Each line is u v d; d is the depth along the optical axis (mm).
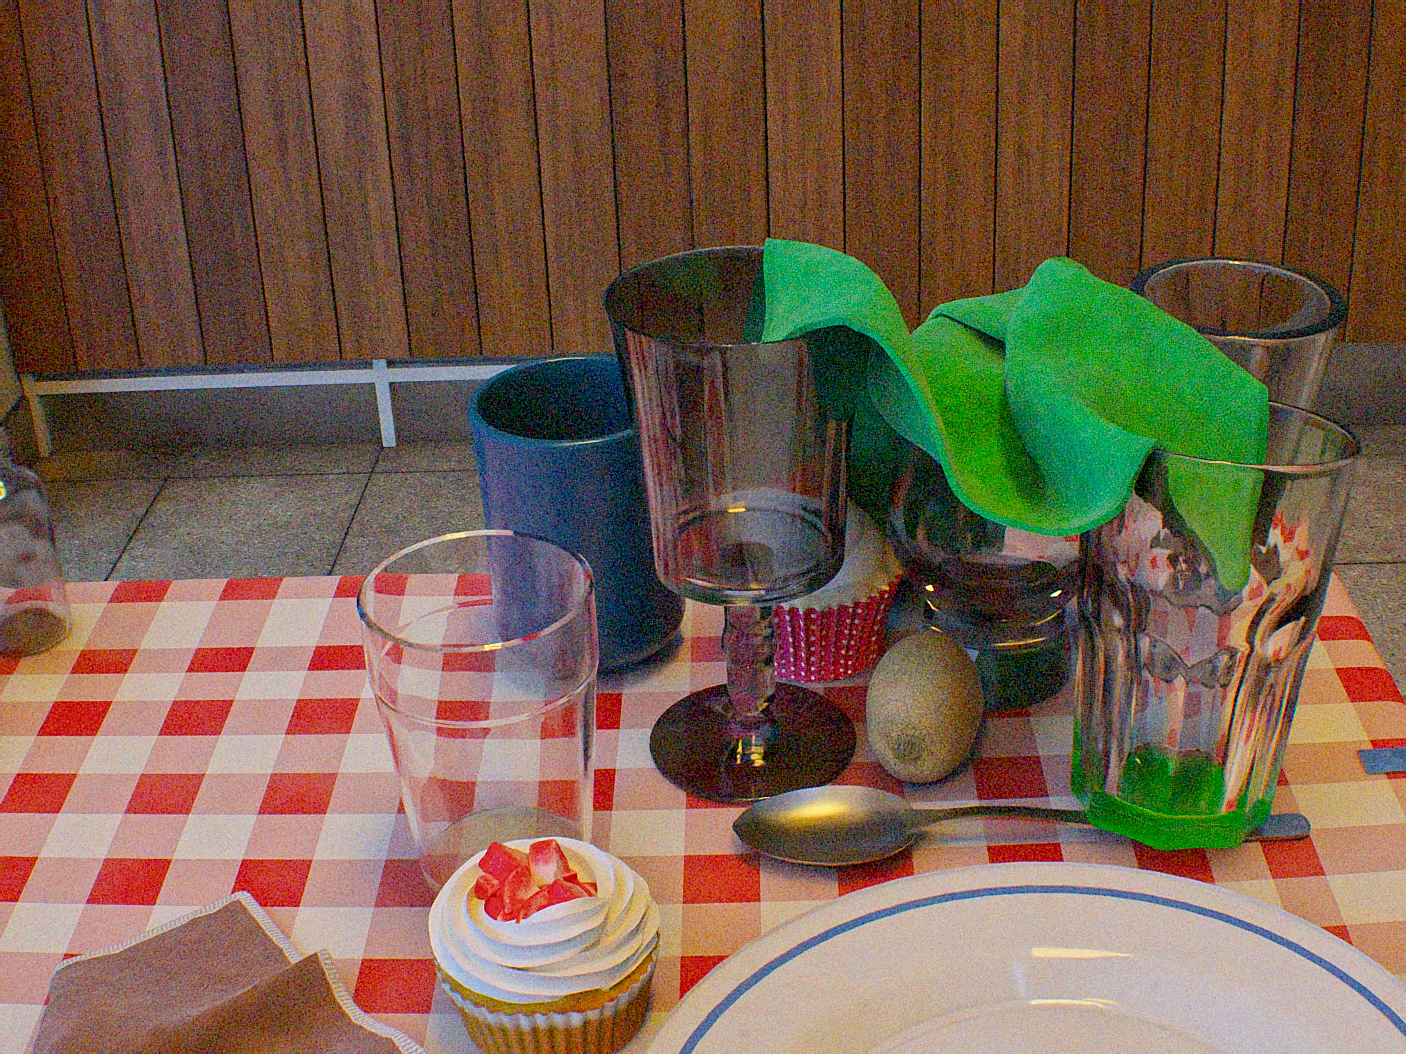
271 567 2342
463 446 2630
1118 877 557
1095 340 611
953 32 2320
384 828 628
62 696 705
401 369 2579
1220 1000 516
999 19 2311
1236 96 2344
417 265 2490
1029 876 560
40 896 597
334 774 656
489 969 507
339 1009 544
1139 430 599
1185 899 547
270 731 681
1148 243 2444
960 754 626
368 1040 529
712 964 563
